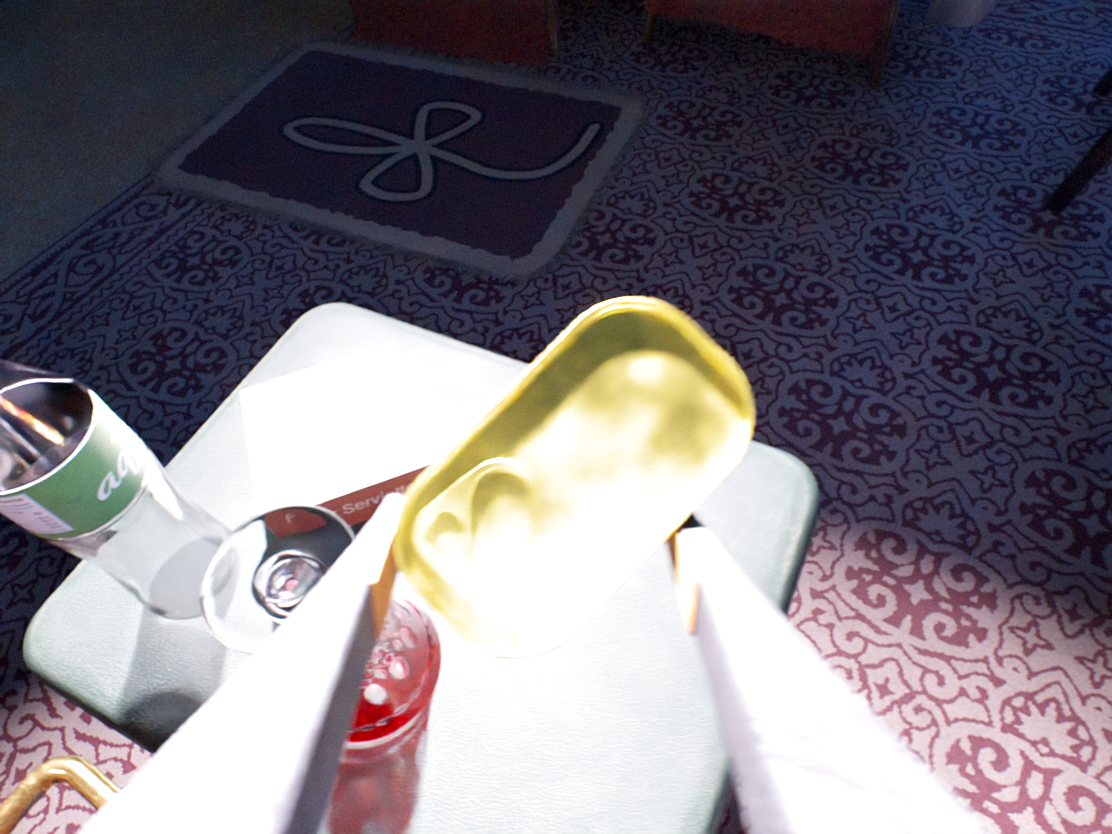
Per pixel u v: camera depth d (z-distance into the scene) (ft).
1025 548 2.907
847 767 0.392
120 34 6.011
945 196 4.125
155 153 4.982
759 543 1.549
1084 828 2.356
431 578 0.625
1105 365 3.384
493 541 0.628
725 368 0.642
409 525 0.628
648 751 1.327
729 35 5.274
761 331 3.654
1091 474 3.071
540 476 0.633
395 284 4.042
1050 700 2.581
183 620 1.533
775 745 0.407
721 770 1.318
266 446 1.605
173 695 1.453
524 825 1.270
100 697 1.472
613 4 5.657
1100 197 4.028
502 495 0.631
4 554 3.235
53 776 0.932
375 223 4.326
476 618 0.624
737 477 1.641
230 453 1.779
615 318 0.643
